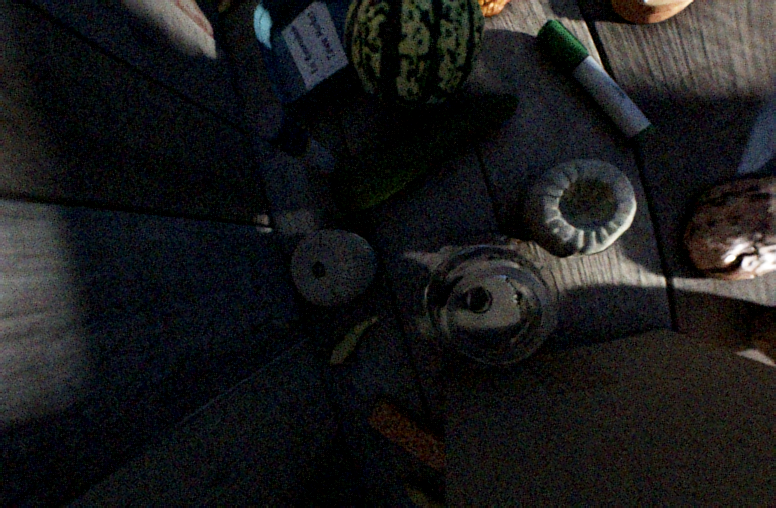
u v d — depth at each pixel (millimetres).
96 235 124
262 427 200
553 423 133
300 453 230
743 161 145
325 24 229
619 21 157
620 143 170
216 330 188
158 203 167
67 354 100
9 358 83
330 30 228
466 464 127
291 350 277
